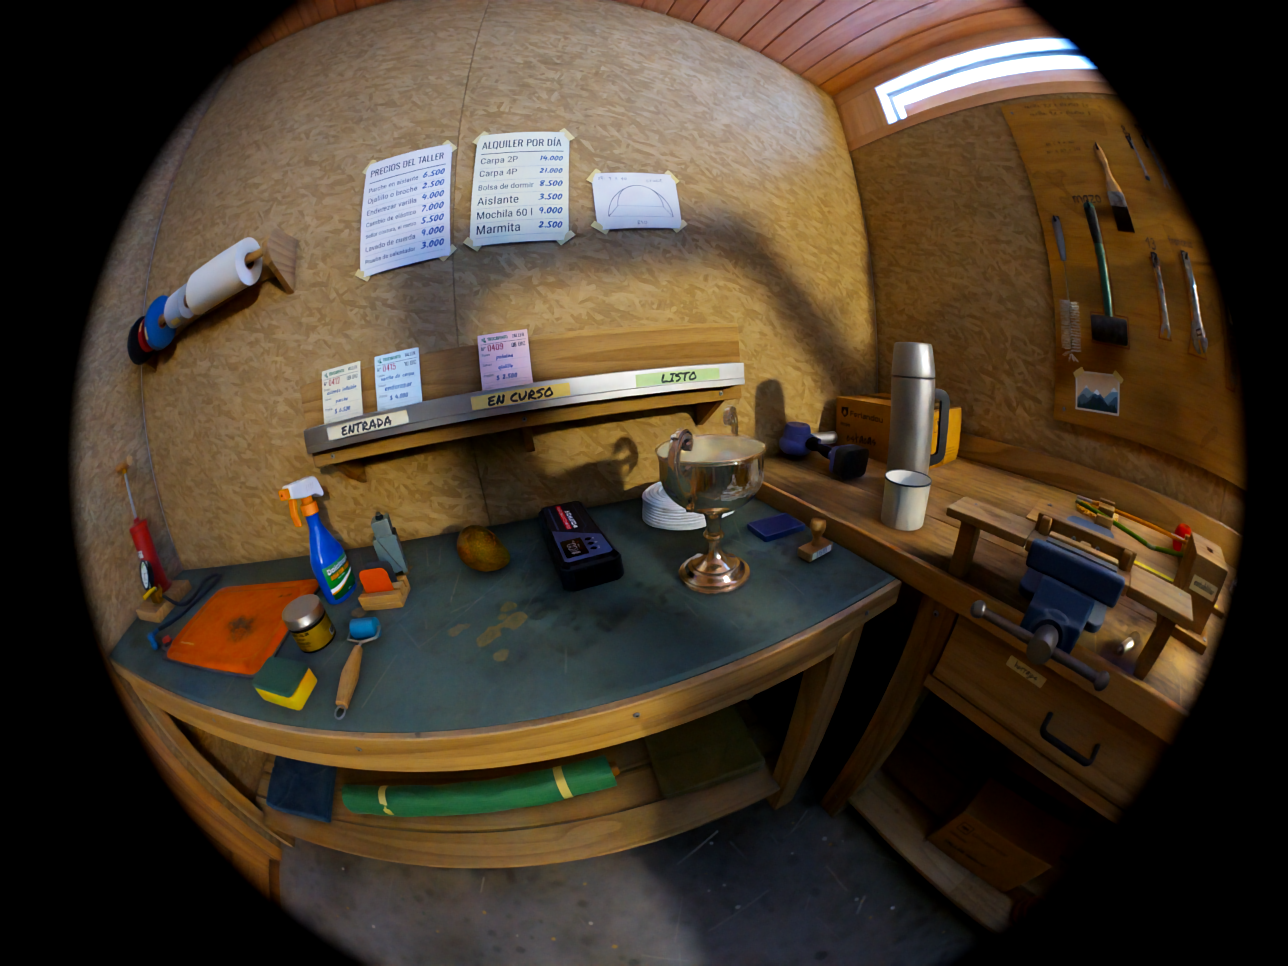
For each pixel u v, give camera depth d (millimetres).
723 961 206
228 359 413
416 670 337
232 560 491
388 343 593
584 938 289
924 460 563
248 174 262
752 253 818
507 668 360
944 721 671
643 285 751
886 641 1133
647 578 539
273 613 363
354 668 297
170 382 302
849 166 849
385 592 452
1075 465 457
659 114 638
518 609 472
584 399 585
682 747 775
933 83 438
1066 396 460
